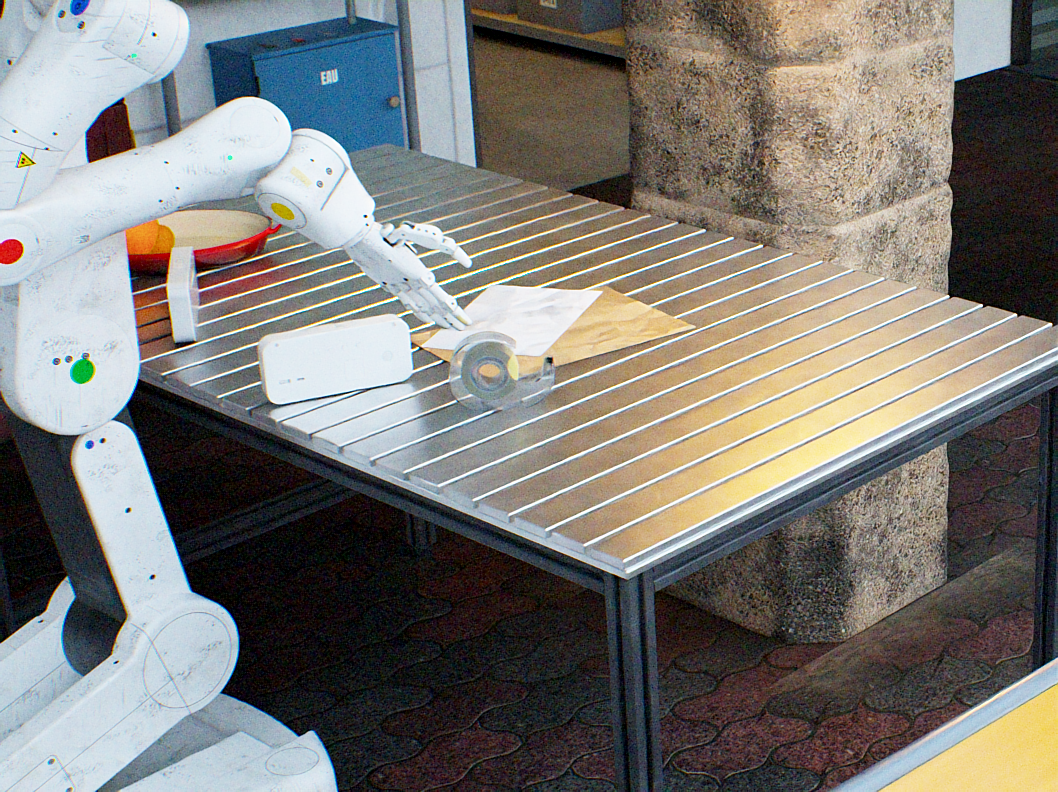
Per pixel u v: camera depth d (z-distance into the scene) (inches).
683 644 145.23
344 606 149.50
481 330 112.49
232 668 104.98
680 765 131.00
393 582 153.02
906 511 148.09
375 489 98.35
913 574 150.97
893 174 137.14
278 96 199.48
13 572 153.49
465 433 99.94
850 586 145.13
